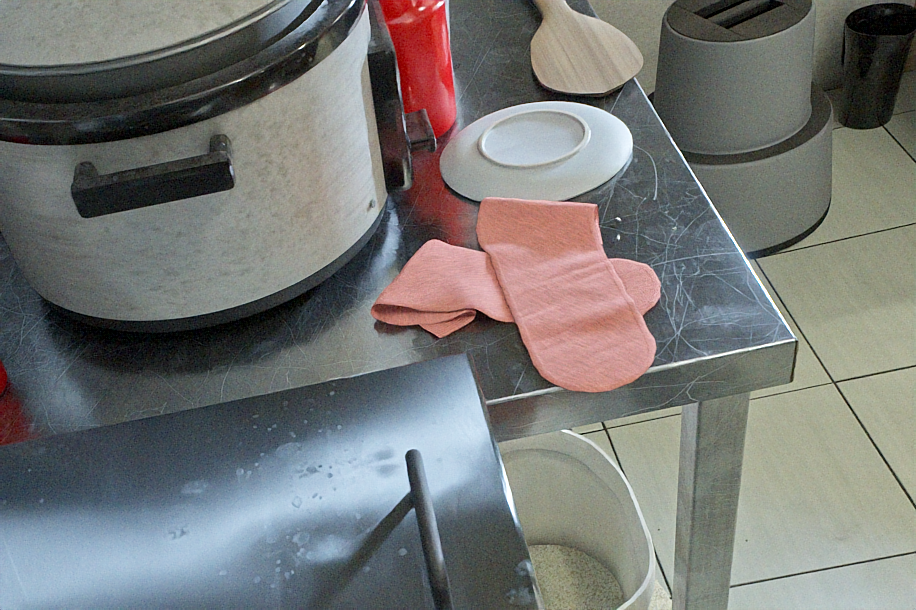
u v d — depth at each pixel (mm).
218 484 683
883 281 2145
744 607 1685
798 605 1672
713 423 861
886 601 1653
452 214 969
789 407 1957
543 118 1023
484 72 1135
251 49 795
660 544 1794
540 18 1194
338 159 858
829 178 2261
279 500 665
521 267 892
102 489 697
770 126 2132
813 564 1719
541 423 814
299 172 833
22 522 688
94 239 835
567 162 966
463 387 708
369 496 655
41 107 780
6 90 810
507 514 627
